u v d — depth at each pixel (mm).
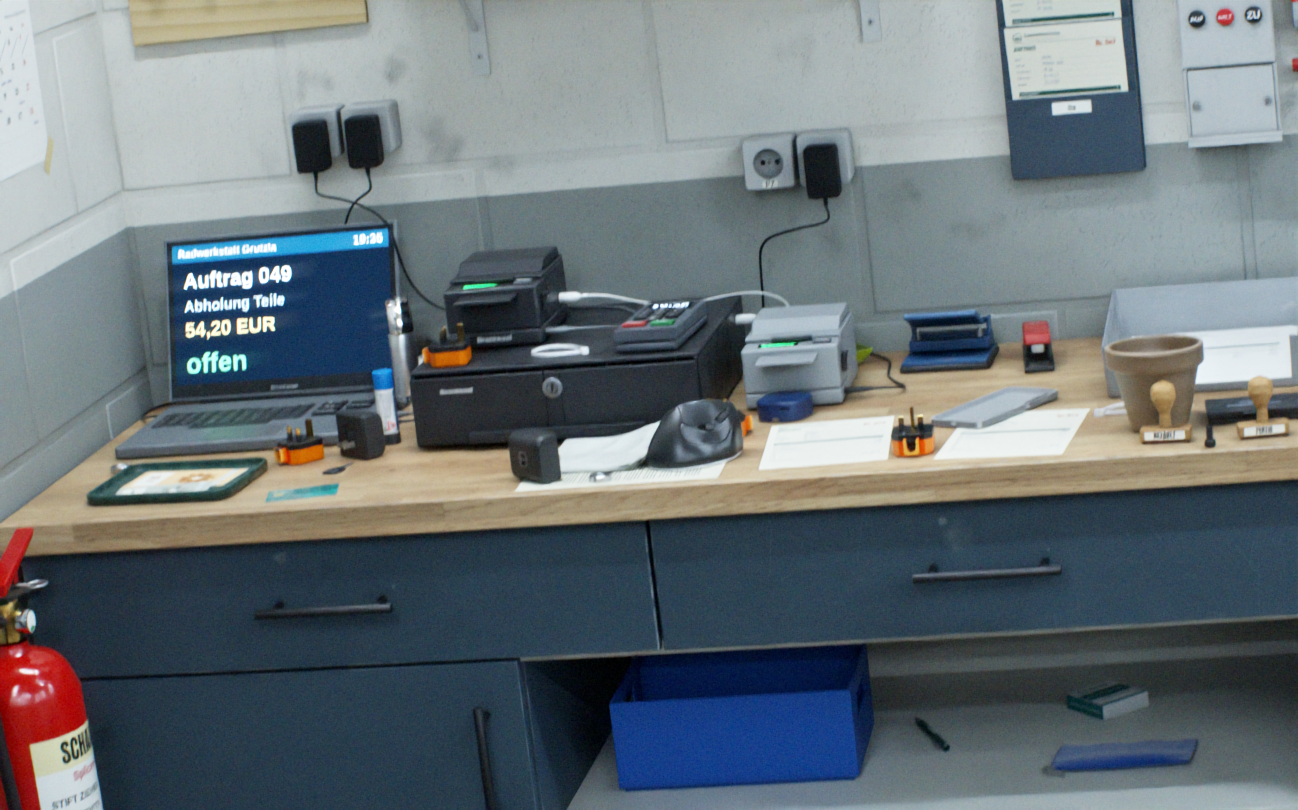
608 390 3934
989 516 3680
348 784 3898
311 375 4315
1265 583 3644
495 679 3832
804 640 3754
